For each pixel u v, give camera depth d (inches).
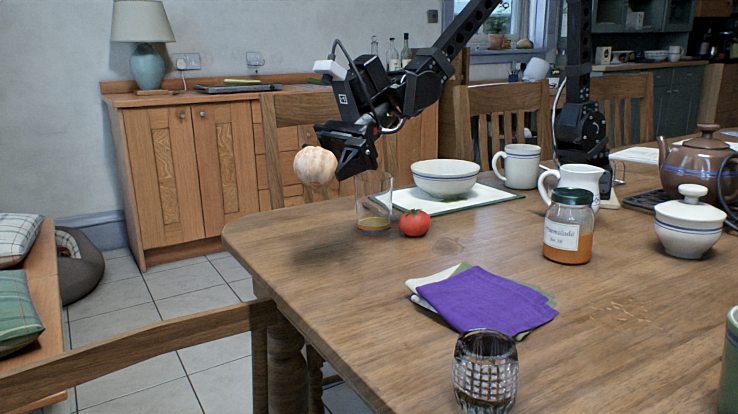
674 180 40.24
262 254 34.67
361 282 30.25
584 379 21.22
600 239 36.22
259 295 41.07
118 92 112.05
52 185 110.42
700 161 39.01
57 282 60.03
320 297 28.53
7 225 66.86
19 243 63.62
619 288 28.98
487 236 37.16
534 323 25.11
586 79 41.82
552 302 27.34
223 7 120.08
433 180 43.90
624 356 22.73
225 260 111.15
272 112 59.27
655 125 187.80
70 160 111.08
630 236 36.68
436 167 49.00
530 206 43.86
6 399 26.14
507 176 49.23
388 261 33.14
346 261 33.27
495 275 29.50
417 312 26.73
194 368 73.73
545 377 21.37
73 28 106.18
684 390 20.50
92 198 114.88
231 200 112.08
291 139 115.80
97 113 111.70
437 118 135.75
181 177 105.28
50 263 65.40
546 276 30.61
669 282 29.61
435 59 33.49
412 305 27.46
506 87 70.56
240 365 74.15
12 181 106.67
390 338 24.39
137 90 107.26
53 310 53.50
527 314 25.60
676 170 40.13
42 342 47.68
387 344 23.91
